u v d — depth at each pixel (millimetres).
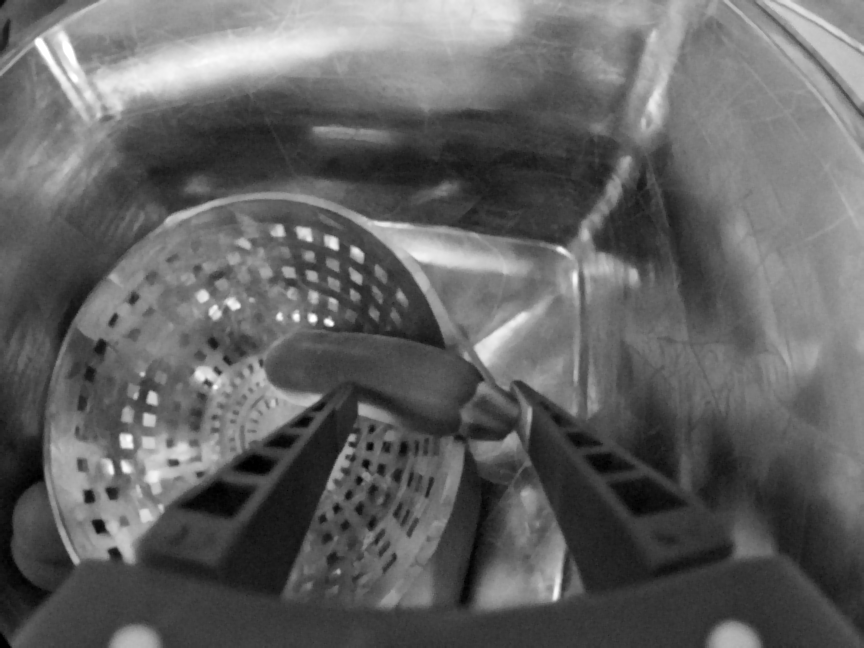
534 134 220
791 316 79
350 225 202
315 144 253
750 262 100
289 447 95
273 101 217
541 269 312
